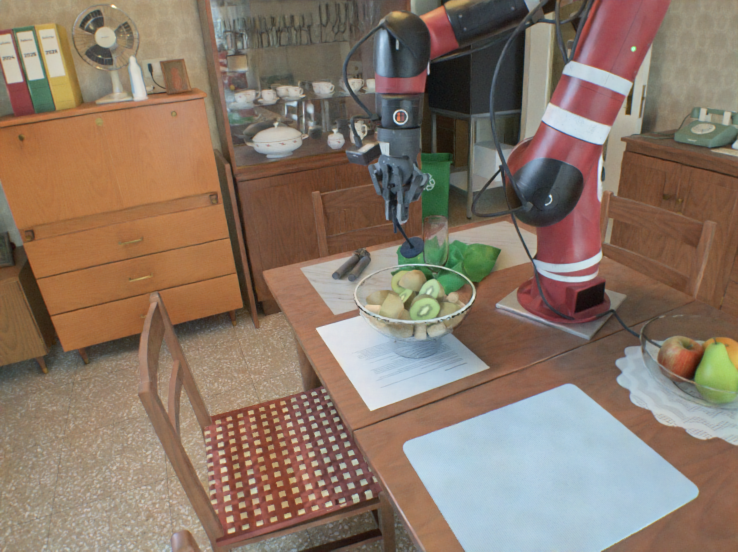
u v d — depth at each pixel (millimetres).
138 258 2185
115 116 1926
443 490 671
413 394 865
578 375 881
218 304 2433
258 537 982
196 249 2281
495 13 818
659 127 2624
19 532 1471
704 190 2012
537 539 591
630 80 695
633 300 1106
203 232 2264
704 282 2109
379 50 758
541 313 1047
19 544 1430
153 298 1075
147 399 781
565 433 750
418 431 783
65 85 1917
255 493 1055
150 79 2308
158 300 1080
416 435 775
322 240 1799
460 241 1480
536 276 1061
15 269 2055
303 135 2594
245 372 2216
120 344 2486
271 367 2240
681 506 616
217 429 1244
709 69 2279
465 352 968
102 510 1552
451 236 1520
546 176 771
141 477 1679
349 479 1078
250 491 1063
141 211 2133
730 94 2216
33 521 1511
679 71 2429
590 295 1033
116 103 1948
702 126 2130
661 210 1419
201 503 907
